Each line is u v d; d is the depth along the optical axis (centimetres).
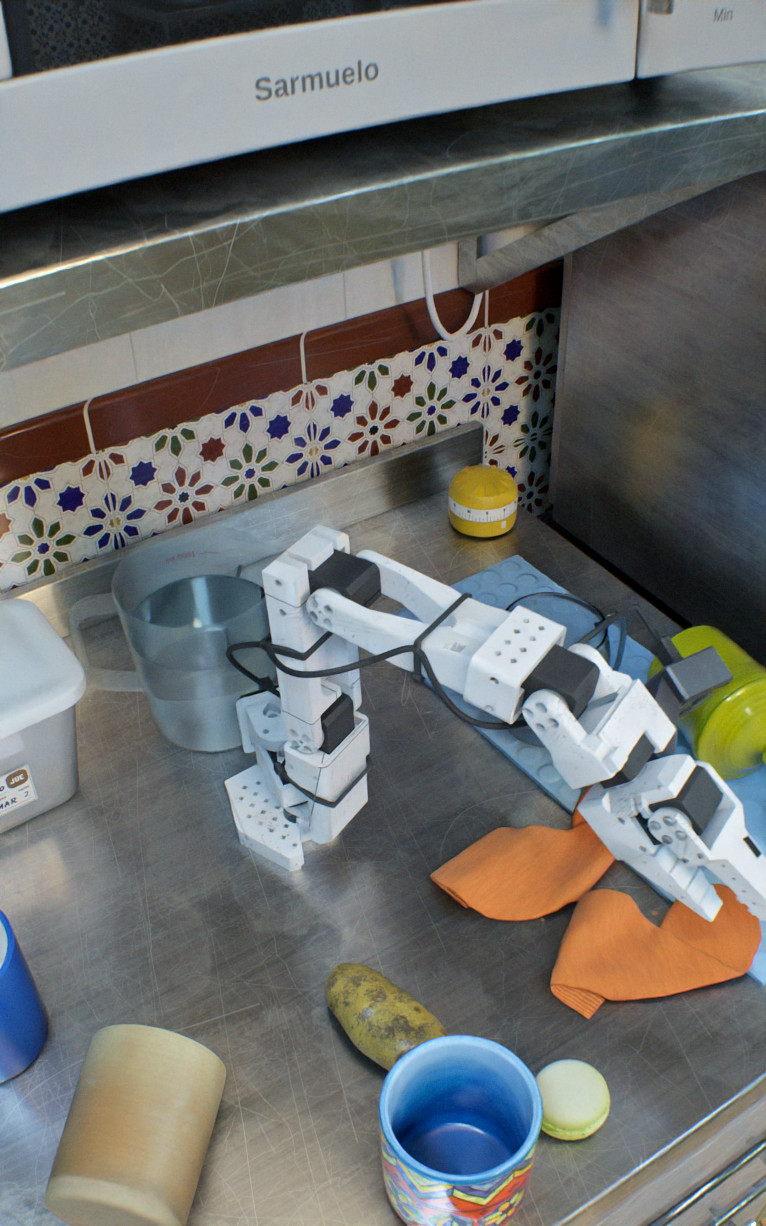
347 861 78.3
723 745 77.8
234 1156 61.9
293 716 68.6
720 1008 67.9
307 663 65.0
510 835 77.8
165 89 40.0
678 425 95.0
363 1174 60.9
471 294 103.2
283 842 77.8
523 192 48.1
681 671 60.4
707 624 101.7
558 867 76.7
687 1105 63.1
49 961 72.5
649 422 98.1
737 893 57.0
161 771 85.4
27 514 91.8
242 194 43.7
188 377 92.1
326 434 104.4
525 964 71.3
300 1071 66.1
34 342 40.0
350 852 78.9
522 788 82.8
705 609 101.1
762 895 56.0
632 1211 79.6
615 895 72.3
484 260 97.6
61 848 79.9
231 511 101.2
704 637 82.7
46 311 39.6
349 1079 65.6
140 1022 68.9
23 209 44.0
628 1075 64.9
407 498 111.2
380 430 107.7
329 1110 64.0
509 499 104.7
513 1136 60.1
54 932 74.3
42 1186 60.5
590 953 70.6
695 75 58.2
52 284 39.2
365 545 106.6
